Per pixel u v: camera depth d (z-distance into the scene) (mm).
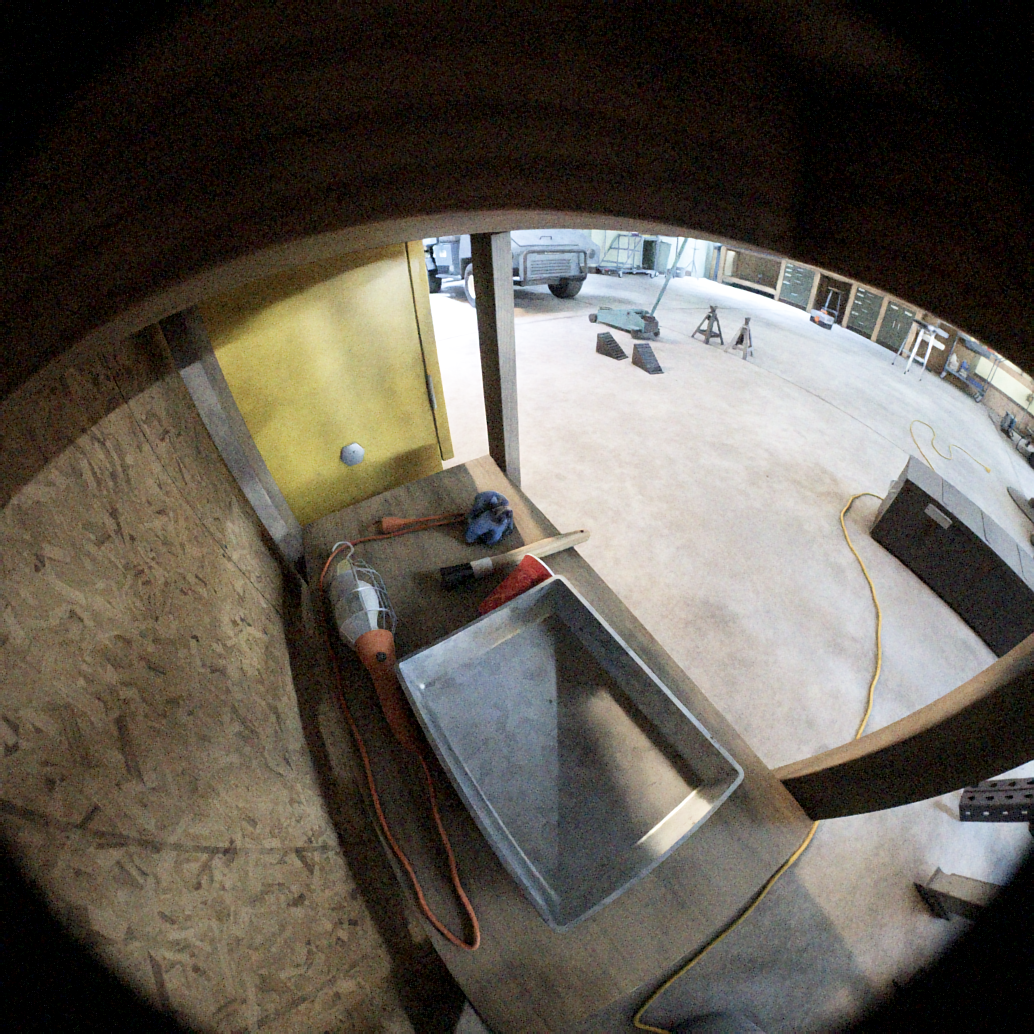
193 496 385
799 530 898
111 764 103
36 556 102
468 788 313
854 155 79
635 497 1036
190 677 244
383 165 60
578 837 297
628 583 816
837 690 540
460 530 666
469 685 448
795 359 2193
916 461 739
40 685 75
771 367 1974
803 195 123
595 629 447
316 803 335
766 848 244
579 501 1032
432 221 98
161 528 286
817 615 687
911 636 574
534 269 2661
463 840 300
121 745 121
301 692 494
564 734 394
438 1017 117
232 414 448
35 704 65
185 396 415
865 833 299
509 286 527
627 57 54
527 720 410
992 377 2001
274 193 51
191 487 385
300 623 650
